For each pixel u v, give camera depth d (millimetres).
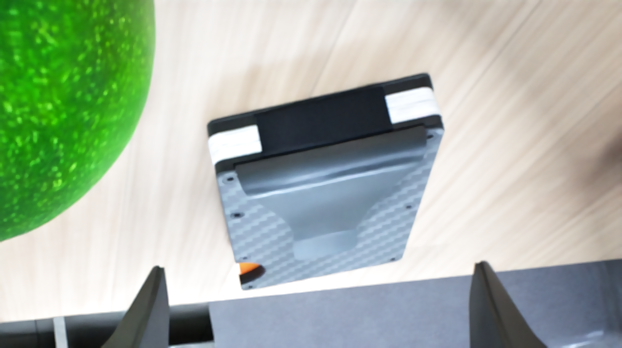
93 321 2954
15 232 122
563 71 200
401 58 183
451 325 1292
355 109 189
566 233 311
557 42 188
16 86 96
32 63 96
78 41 100
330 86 189
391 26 172
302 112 191
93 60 104
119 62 110
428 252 307
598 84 209
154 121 192
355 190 197
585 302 1170
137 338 176
